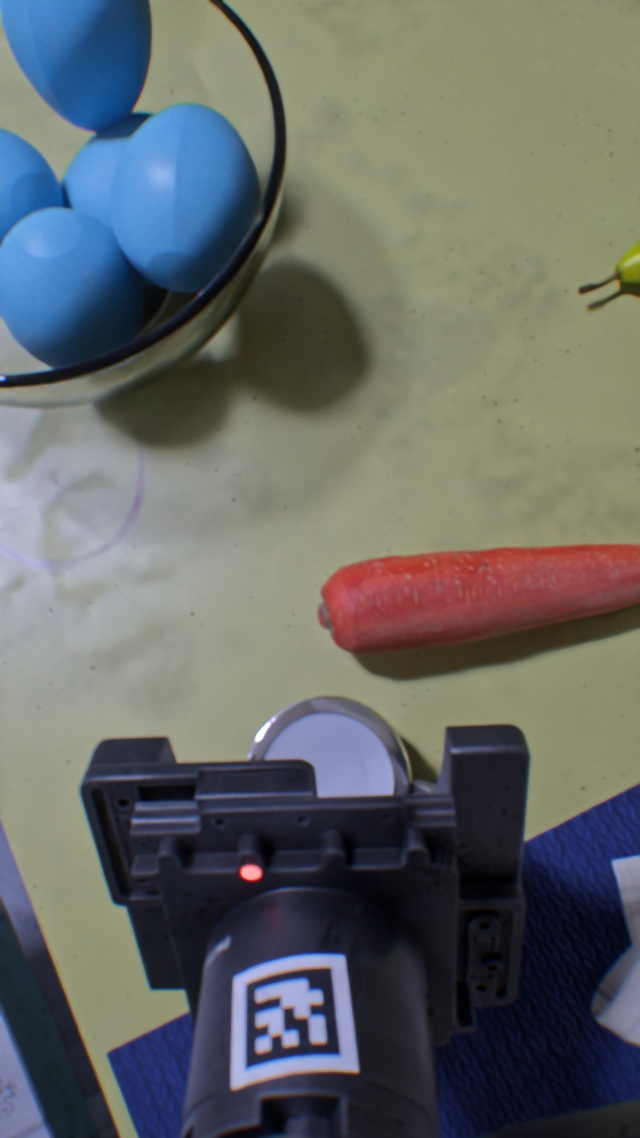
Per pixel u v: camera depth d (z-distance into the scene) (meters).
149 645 0.369
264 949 0.194
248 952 0.196
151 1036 0.328
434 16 0.443
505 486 0.379
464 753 0.214
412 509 0.379
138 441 0.392
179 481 0.387
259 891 0.207
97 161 0.351
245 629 0.369
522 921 0.237
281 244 0.414
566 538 0.372
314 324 0.403
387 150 0.424
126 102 0.347
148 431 0.393
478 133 0.424
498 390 0.390
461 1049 0.322
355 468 0.384
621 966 0.324
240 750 0.357
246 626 0.369
